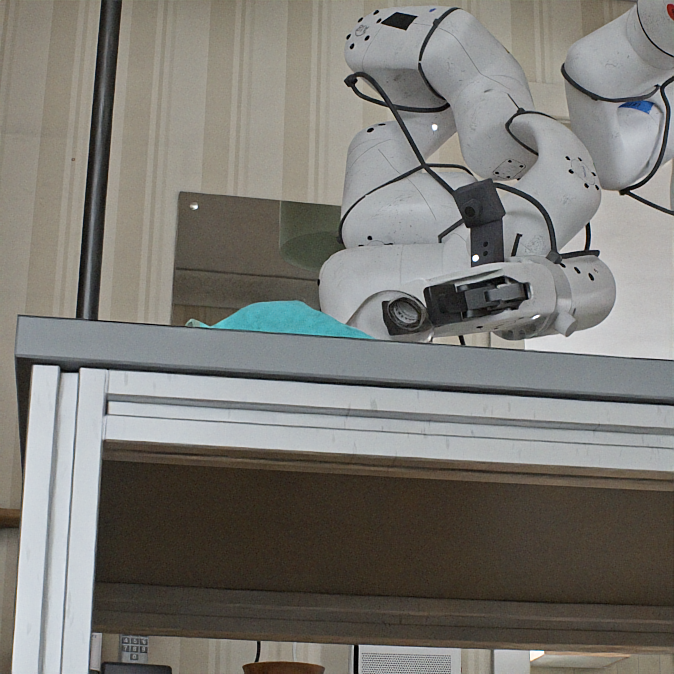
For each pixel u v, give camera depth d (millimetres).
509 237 1550
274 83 3339
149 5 3343
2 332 3062
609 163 1810
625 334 5943
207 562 1504
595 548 1424
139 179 3214
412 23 1744
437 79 1727
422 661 2907
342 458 973
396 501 1265
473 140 1668
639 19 1616
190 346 962
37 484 930
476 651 3039
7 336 3061
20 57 3250
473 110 1687
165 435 952
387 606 1647
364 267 1663
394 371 978
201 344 963
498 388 988
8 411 3016
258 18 3381
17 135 3195
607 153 1800
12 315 3076
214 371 964
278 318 1029
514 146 1652
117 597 1605
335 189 3288
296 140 3307
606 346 6073
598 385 998
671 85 1845
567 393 995
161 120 3264
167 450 962
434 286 1325
